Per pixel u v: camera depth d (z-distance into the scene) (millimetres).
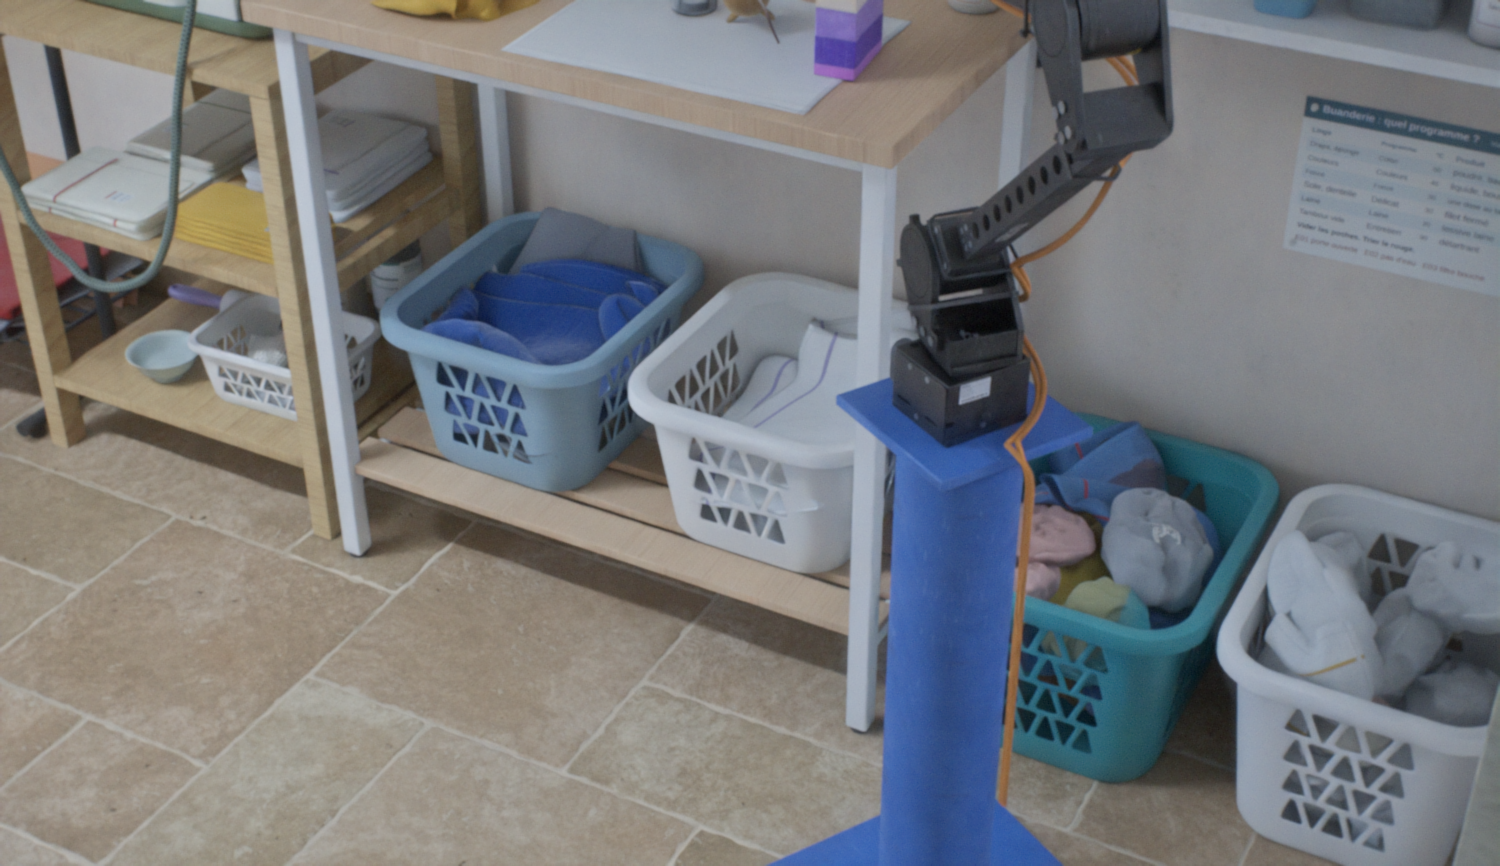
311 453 3063
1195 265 2732
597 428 2920
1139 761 2668
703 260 3126
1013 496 2002
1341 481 2788
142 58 2819
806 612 2731
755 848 2603
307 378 2984
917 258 1916
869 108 2337
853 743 2762
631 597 3025
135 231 3017
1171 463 2848
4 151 3062
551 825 2637
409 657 2913
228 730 2788
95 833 2628
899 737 2172
